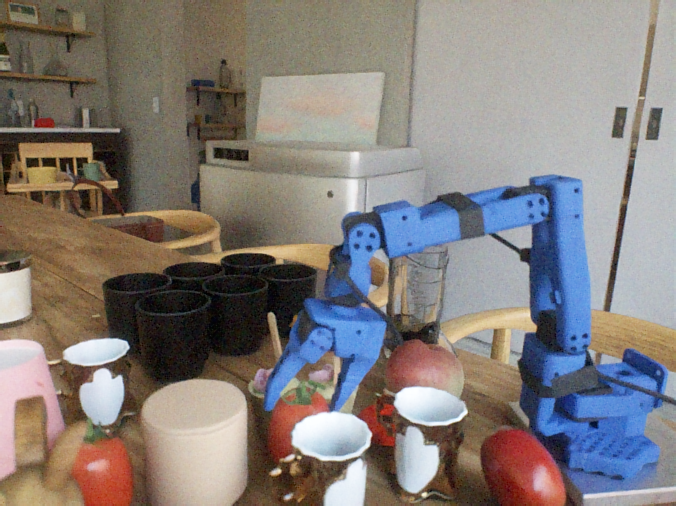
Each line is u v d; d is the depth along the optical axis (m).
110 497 0.358
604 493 0.416
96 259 1.093
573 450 0.446
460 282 2.661
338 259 0.418
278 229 1.891
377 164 1.874
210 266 0.769
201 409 0.391
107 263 1.067
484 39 2.368
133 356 0.662
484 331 2.613
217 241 1.696
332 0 2.827
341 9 2.796
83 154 2.693
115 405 0.501
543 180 0.425
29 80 4.187
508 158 2.386
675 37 1.879
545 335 0.449
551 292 0.420
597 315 0.997
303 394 0.436
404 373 0.526
